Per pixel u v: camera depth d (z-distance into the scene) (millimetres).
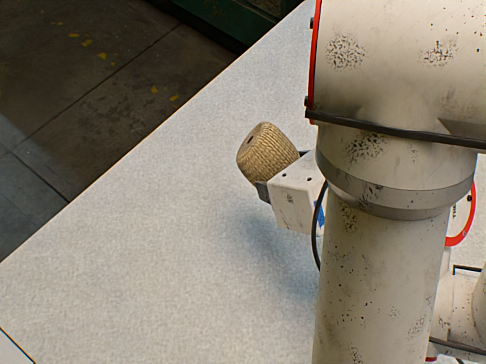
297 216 924
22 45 2984
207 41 2972
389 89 458
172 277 1106
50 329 1052
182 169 1251
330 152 504
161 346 1030
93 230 1169
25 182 2489
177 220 1178
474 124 458
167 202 1203
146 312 1067
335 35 455
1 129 2663
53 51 2954
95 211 1195
